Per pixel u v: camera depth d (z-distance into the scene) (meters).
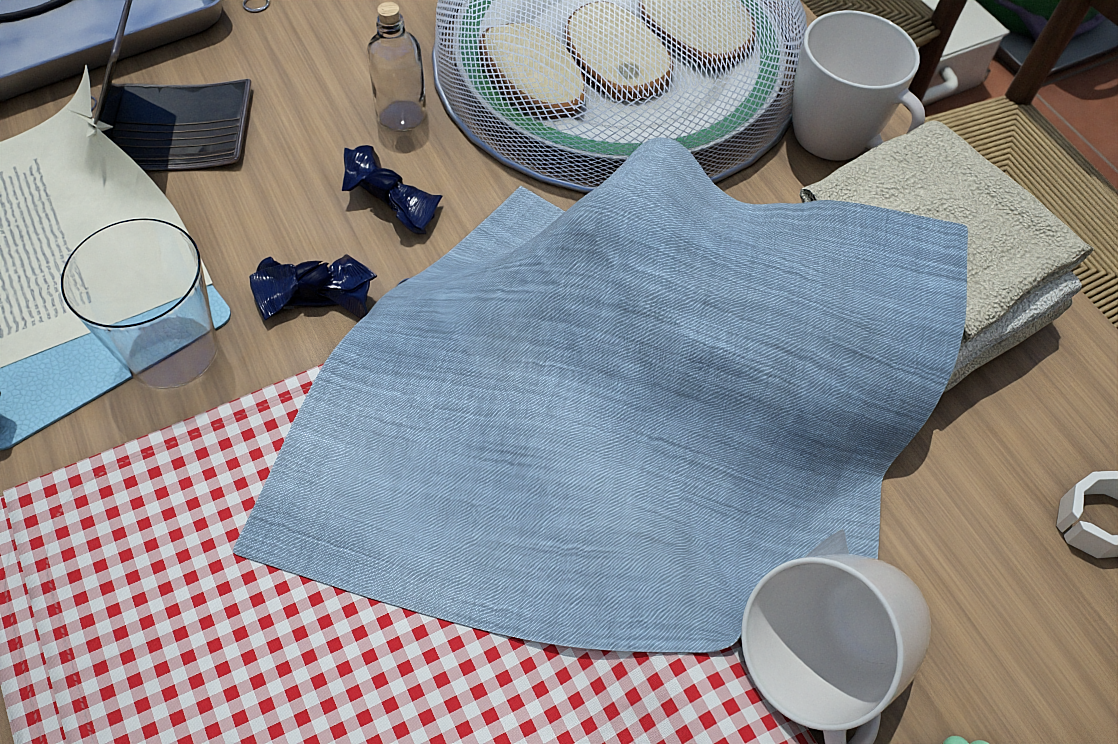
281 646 0.544
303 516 0.583
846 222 0.631
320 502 0.588
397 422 0.609
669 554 0.545
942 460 0.633
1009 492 0.622
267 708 0.526
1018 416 0.653
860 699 0.513
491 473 0.584
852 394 0.577
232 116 0.760
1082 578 0.593
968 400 0.658
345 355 0.639
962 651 0.566
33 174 0.728
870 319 0.589
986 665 0.562
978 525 0.609
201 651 0.540
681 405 0.577
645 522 0.553
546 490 0.564
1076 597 0.586
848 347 0.577
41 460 0.607
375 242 0.709
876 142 0.747
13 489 0.583
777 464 0.587
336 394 0.625
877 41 0.743
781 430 0.574
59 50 0.800
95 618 0.546
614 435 0.576
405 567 0.568
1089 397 0.663
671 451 0.581
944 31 1.323
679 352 0.570
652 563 0.536
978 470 0.630
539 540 0.559
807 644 0.548
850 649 0.556
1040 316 0.640
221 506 0.586
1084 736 0.542
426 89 0.795
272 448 0.607
